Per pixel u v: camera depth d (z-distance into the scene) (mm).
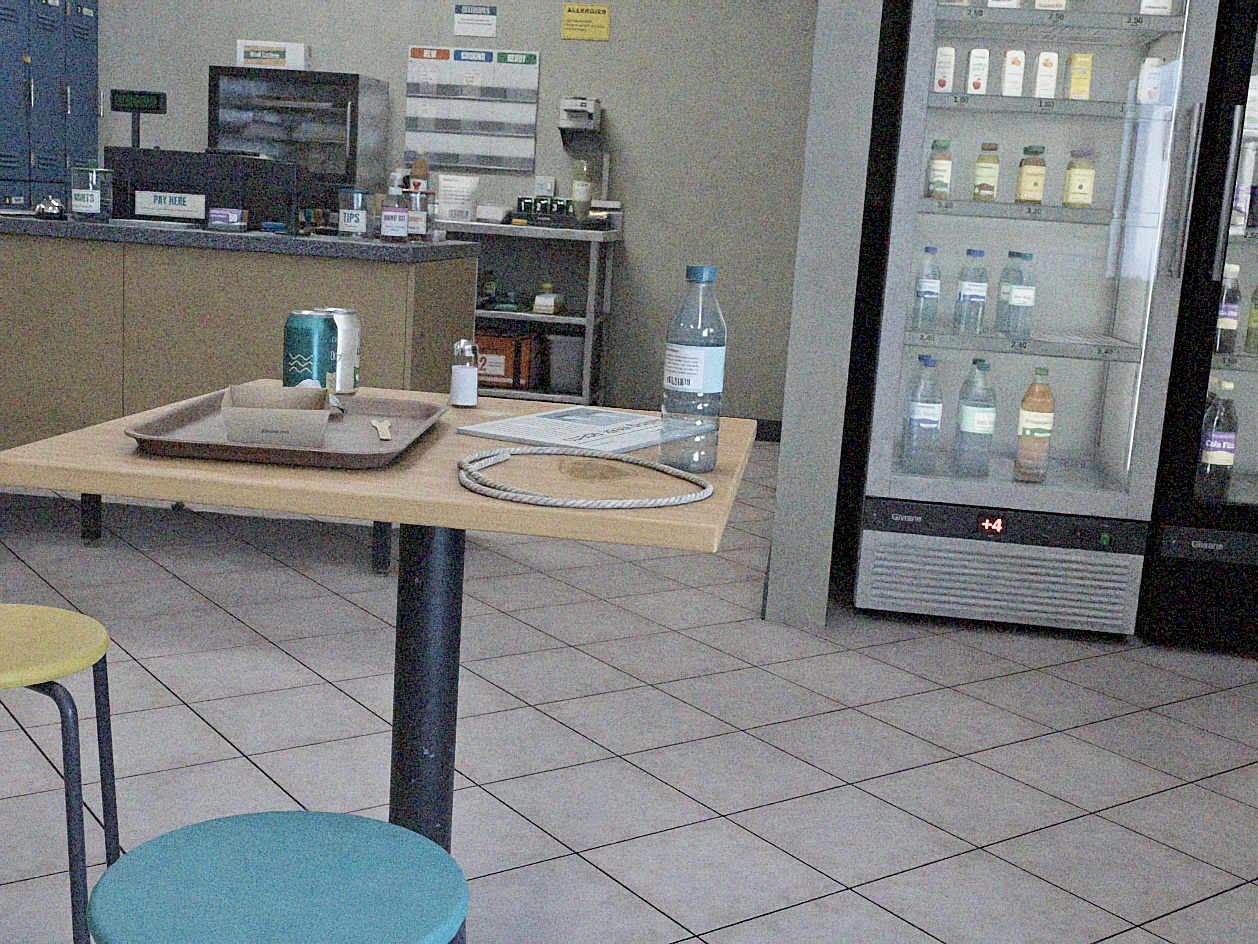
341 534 4330
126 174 4017
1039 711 3144
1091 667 3491
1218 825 2591
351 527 4428
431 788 1710
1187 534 3588
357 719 2830
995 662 3480
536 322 6709
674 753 2762
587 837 2371
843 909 2181
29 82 6128
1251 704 3289
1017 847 2442
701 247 6548
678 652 3393
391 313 3713
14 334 3865
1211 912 2251
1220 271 3416
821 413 3603
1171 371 3648
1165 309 3500
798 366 3591
